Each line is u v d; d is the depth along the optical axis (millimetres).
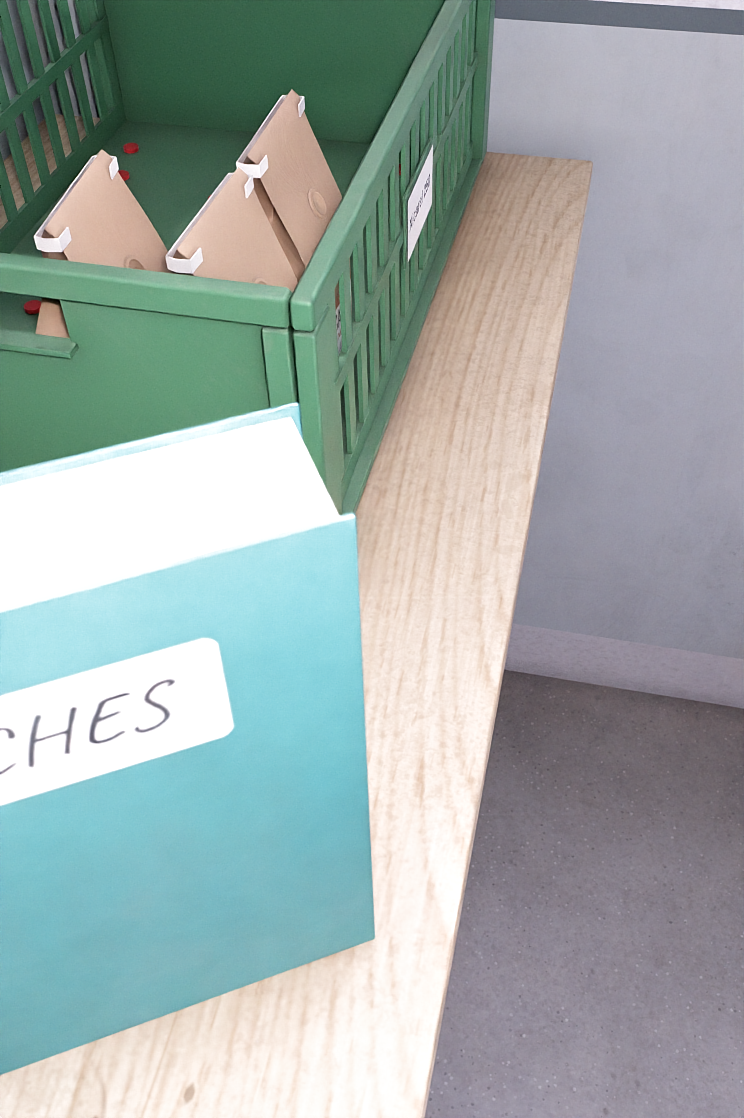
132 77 1118
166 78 1110
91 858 407
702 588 1556
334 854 472
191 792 401
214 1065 508
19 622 311
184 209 1024
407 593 708
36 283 583
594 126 1113
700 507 1448
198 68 1095
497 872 1542
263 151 671
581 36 1053
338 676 383
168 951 480
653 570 1551
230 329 588
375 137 675
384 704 648
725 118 1079
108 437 671
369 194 633
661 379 1316
